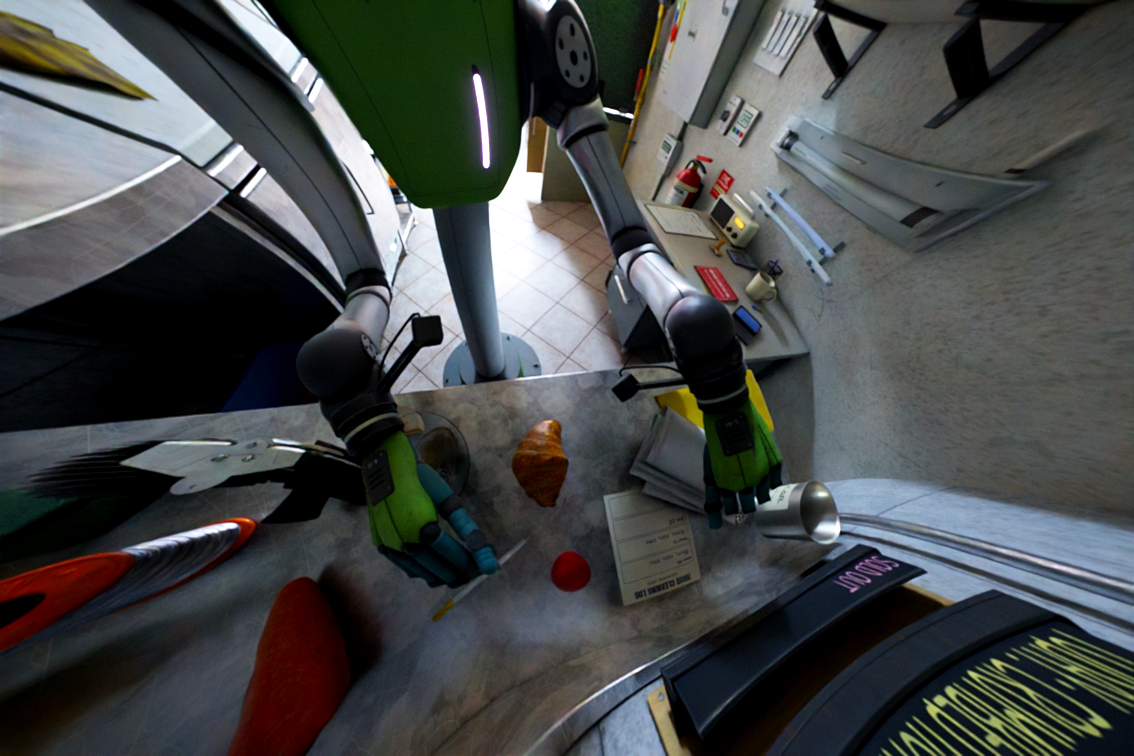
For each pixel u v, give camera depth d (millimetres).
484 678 266
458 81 294
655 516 415
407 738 245
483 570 163
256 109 274
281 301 802
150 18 255
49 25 588
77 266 417
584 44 324
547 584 339
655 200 1751
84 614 236
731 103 960
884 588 264
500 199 2159
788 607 256
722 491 257
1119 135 490
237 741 219
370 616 269
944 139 575
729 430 255
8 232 401
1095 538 427
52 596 231
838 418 794
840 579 279
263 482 251
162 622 258
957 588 321
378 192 1094
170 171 508
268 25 848
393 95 293
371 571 287
